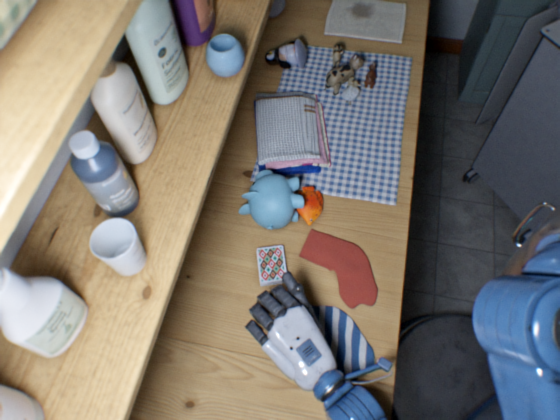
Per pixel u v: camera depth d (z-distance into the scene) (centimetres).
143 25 67.8
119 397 57.5
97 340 61.1
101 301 63.8
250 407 96.2
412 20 154.6
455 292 199.8
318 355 85.6
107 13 40.4
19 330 51.8
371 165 125.6
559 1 164.6
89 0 41.4
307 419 94.7
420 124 246.8
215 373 99.8
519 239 207.8
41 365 59.7
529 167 187.9
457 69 266.1
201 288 109.6
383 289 108.0
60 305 55.7
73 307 58.6
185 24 84.3
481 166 214.5
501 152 198.6
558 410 51.4
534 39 175.0
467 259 207.2
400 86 139.7
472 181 224.9
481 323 59.1
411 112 134.6
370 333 103.0
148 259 66.8
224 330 104.4
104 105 63.4
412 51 147.3
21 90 36.0
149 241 68.2
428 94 257.3
